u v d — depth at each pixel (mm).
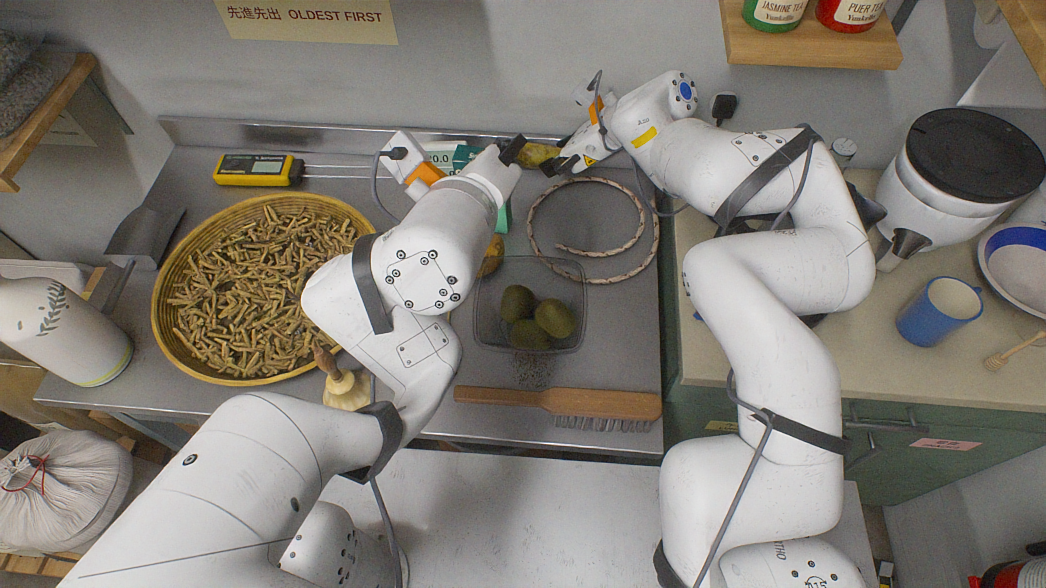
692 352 934
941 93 977
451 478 865
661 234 1225
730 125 1076
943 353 922
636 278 1034
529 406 857
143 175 1366
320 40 1003
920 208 828
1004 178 789
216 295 1011
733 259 505
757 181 550
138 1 974
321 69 1057
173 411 925
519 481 861
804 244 524
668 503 511
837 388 483
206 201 1154
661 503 533
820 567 509
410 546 817
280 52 1034
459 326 992
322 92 1102
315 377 949
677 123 669
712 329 520
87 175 1386
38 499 1153
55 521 1149
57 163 1358
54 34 1048
